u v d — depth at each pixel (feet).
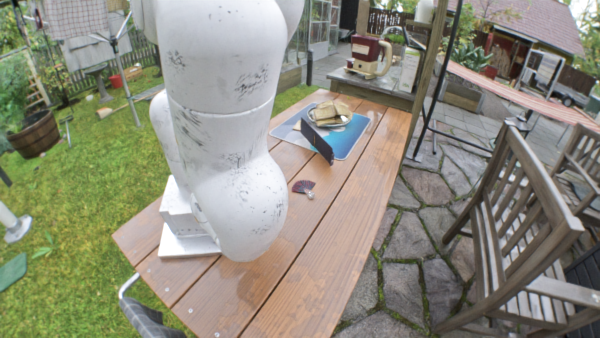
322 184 1.866
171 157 1.048
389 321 2.908
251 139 0.500
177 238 1.311
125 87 6.546
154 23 0.401
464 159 6.654
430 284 3.372
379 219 1.571
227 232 0.558
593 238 3.031
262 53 0.338
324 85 11.731
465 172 6.069
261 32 0.313
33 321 1.916
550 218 1.256
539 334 1.682
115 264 3.335
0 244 2.788
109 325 2.378
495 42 22.983
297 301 1.091
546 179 1.435
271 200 0.553
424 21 2.754
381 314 3.017
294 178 1.916
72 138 6.933
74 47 5.758
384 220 4.645
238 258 0.718
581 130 3.214
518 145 2.068
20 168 5.184
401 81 3.277
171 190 1.333
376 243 4.170
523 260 1.526
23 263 2.624
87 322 2.301
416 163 6.369
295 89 10.831
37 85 10.154
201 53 0.297
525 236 2.567
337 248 1.378
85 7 2.963
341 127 2.660
